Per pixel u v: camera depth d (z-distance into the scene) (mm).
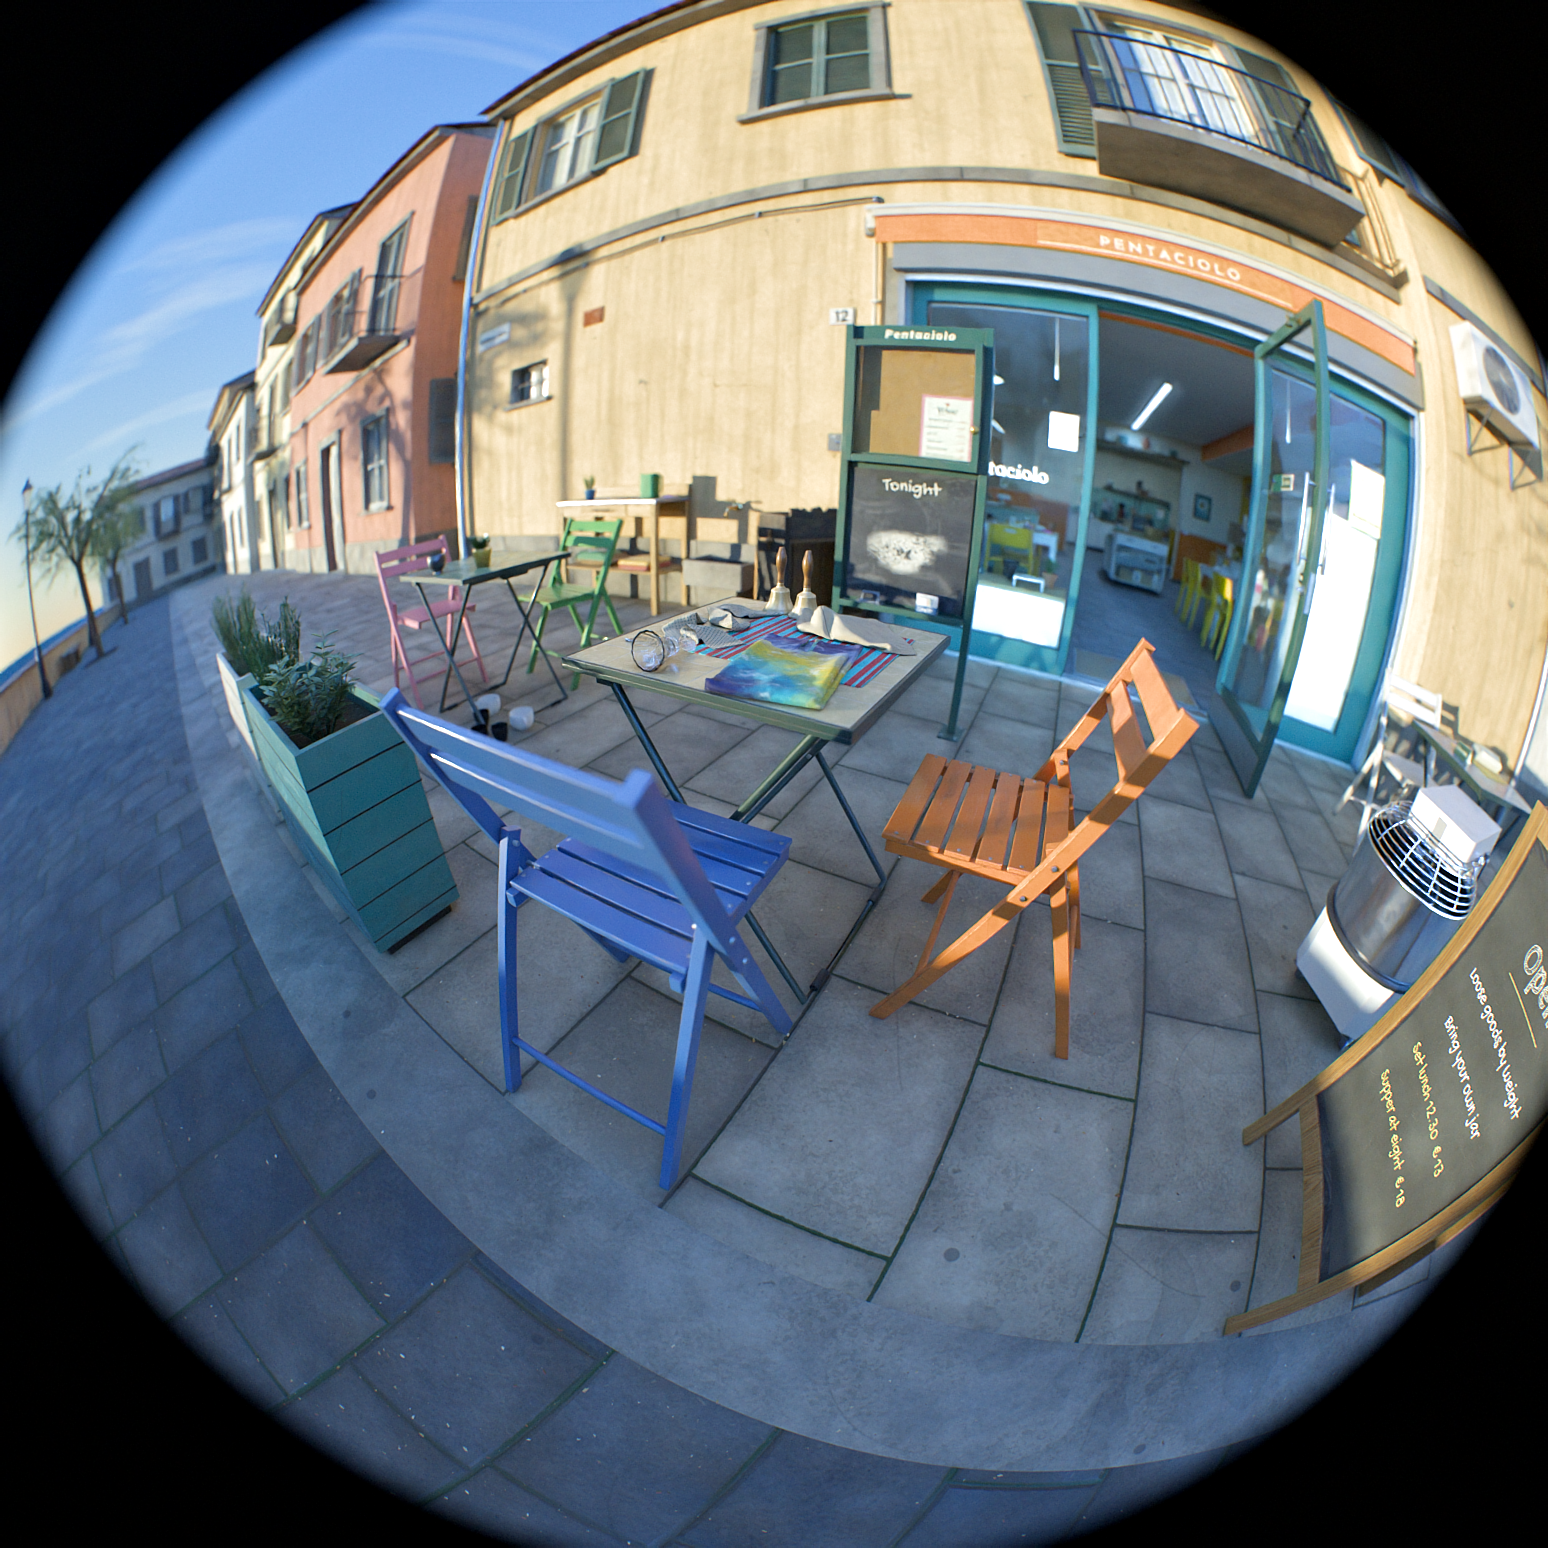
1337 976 828
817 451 3416
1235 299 1561
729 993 1053
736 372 3402
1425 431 1105
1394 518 1614
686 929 783
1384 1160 263
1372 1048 468
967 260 2247
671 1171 754
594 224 3212
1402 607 1718
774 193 2558
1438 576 1311
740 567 3658
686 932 778
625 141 2657
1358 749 2231
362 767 1004
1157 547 6765
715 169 2616
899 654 1115
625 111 2406
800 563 3353
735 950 719
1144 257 1726
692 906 587
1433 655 1481
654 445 3942
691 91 2192
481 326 4202
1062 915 884
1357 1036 706
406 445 5484
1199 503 8375
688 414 3705
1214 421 5715
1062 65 1056
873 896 1497
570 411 4159
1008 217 1976
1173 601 6946
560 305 3728
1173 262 1647
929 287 2580
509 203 3322
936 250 2290
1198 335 2104
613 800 449
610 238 3189
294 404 7215
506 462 4742
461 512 5199
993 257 2169
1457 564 1178
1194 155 963
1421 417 1098
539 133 2771
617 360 3751
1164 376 4599
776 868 954
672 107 2338
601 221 3176
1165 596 7266
